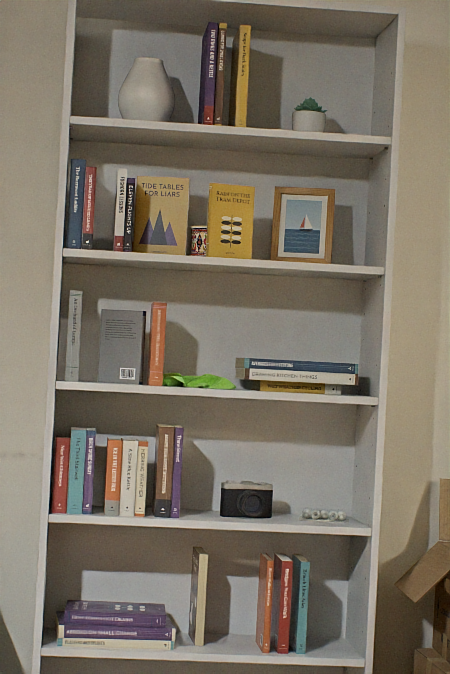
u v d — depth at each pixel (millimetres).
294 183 3922
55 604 3857
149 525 3604
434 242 3988
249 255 3687
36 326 3893
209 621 3891
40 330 3894
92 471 3629
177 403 3889
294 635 3716
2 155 3890
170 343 3889
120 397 3877
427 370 3982
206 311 3898
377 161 3831
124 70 3886
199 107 3820
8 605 3880
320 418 3922
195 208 3899
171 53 3897
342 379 3687
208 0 3625
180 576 3885
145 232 3758
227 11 3728
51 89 3903
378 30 3848
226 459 3899
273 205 3917
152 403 3884
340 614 3921
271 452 3909
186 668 3884
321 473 3920
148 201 3759
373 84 3942
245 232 3684
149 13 3793
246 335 3907
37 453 3890
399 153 3982
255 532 3904
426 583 3680
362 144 3687
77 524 3864
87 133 3744
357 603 3780
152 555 3880
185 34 3901
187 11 3750
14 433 3886
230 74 3910
